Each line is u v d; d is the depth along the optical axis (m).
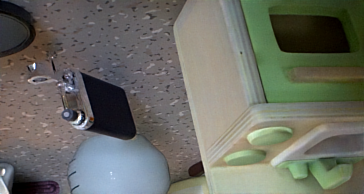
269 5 0.330
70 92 0.399
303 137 0.328
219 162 0.350
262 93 0.310
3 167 0.558
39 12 0.353
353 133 0.324
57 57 0.403
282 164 0.355
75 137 0.536
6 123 0.489
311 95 0.319
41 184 0.632
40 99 0.457
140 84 0.458
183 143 0.589
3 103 0.455
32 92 0.445
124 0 0.354
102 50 0.403
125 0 0.354
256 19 0.325
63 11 0.355
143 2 0.358
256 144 0.321
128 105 0.448
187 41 0.367
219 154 0.342
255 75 0.312
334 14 0.348
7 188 0.556
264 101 0.309
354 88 0.327
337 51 0.342
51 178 0.630
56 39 0.382
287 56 0.323
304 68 0.315
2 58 0.394
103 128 0.412
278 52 0.322
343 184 0.375
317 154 0.353
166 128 0.547
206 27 0.340
